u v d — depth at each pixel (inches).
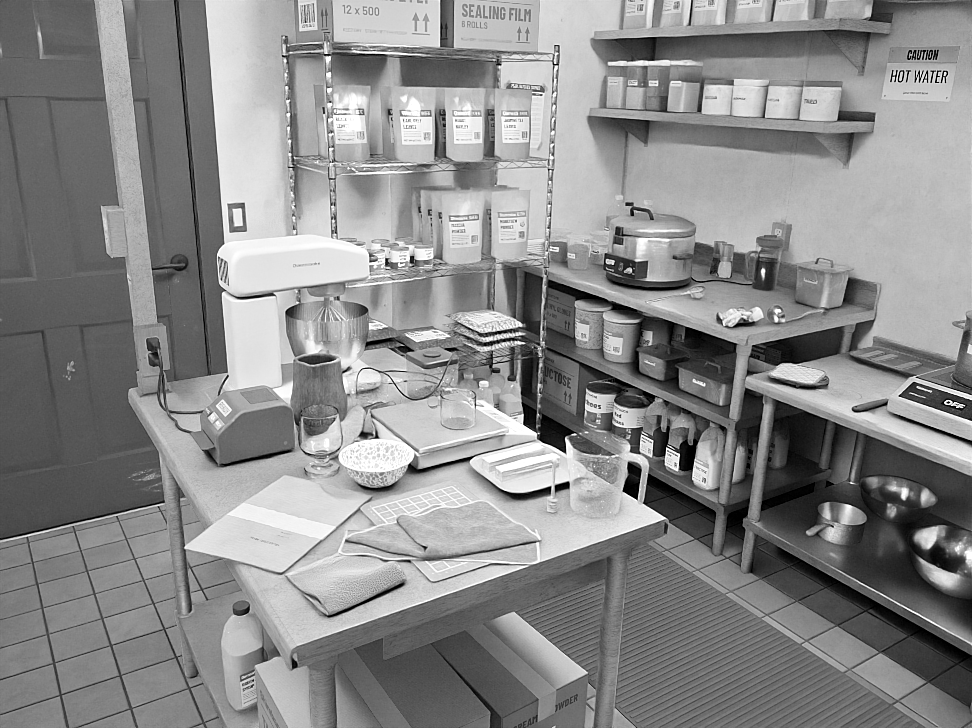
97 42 110.57
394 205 140.76
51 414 121.16
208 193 123.23
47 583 112.56
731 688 95.98
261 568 54.49
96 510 128.47
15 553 119.33
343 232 137.21
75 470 125.00
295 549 56.56
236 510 61.47
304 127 128.64
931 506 113.92
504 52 128.27
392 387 87.33
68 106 111.02
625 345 137.62
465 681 70.28
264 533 58.45
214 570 116.52
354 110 120.54
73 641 101.25
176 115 118.37
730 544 126.69
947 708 94.07
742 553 118.77
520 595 62.06
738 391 114.64
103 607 107.83
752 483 115.16
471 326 141.04
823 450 131.65
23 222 112.16
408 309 148.24
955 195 112.30
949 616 96.17
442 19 121.52
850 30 116.95
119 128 75.28
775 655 101.87
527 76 147.71
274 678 68.02
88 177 114.64
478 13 121.23
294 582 52.89
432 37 118.14
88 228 116.48
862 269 125.65
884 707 93.66
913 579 103.30
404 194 141.26
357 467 67.63
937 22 110.75
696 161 150.06
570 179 159.50
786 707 93.34
